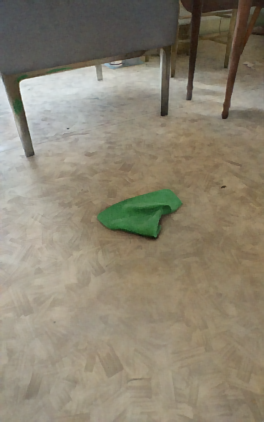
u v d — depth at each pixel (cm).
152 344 56.1
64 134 123.6
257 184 93.7
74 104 149.3
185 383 50.7
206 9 133.6
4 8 80.7
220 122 128.8
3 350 55.9
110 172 101.1
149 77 179.5
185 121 130.4
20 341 57.2
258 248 73.5
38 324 59.8
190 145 113.9
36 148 115.5
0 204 89.6
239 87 162.2
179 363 53.3
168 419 46.8
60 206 88.1
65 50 95.1
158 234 78.2
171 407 48.1
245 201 87.5
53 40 91.5
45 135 123.9
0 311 62.2
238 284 65.7
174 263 70.7
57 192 93.4
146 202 87.8
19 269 70.6
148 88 164.4
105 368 53.0
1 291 66.0
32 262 72.1
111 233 78.9
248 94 153.8
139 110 141.0
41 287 66.5
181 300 63.1
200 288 65.2
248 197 88.9
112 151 111.9
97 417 47.3
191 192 91.5
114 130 125.4
